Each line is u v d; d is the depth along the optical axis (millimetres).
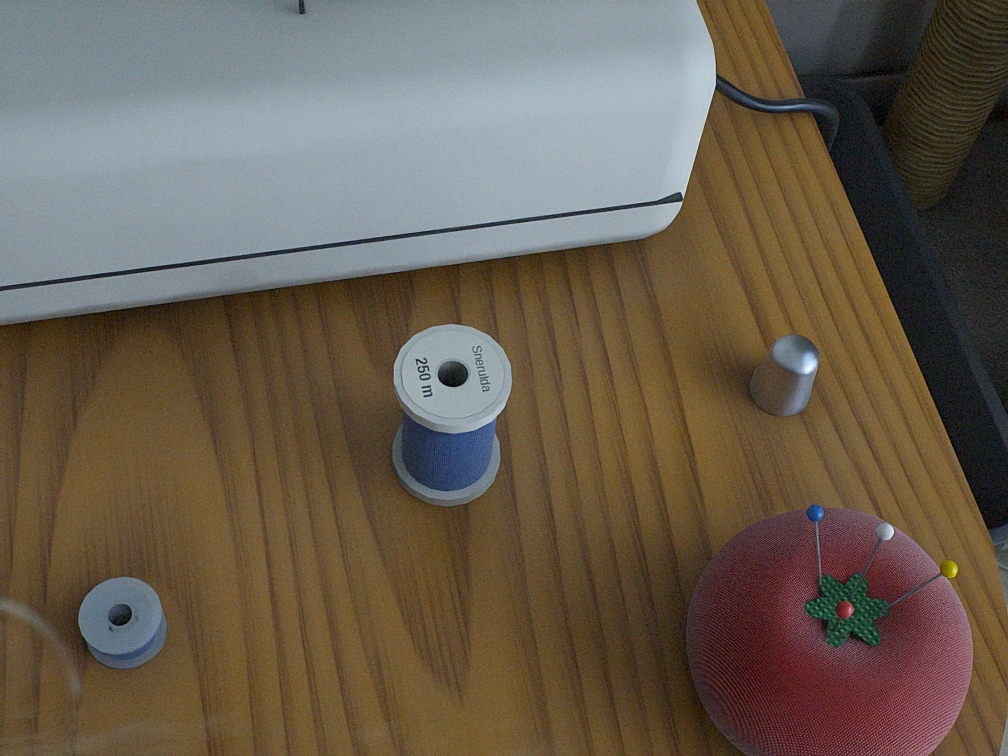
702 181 467
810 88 1342
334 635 379
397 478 404
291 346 424
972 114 1282
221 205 381
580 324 435
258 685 371
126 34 369
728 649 345
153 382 414
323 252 408
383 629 381
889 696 335
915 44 1409
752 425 421
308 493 400
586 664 380
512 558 394
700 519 404
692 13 390
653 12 386
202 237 391
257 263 406
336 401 415
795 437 420
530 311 436
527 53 375
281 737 364
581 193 410
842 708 334
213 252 397
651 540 399
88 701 365
